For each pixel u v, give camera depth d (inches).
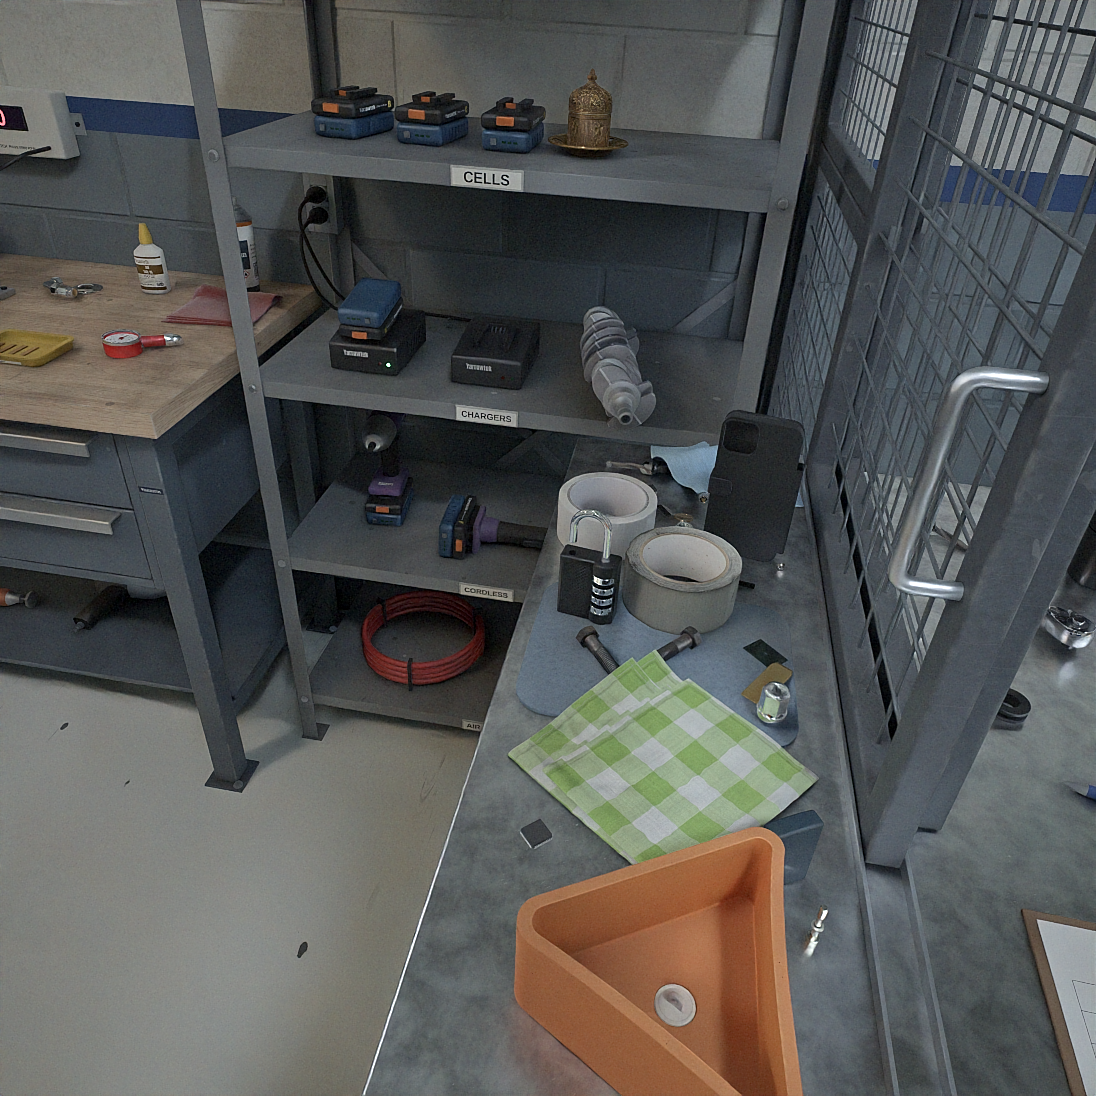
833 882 21.80
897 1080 17.93
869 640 27.82
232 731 69.37
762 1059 17.52
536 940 17.25
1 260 72.93
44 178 70.35
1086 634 29.11
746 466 31.67
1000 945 20.57
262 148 48.39
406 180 47.97
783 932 17.64
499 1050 18.06
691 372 61.42
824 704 27.15
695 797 23.61
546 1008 17.97
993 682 20.10
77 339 59.27
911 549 17.30
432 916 20.52
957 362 21.28
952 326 26.75
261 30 61.28
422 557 65.85
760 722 26.16
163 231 71.12
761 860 19.91
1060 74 21.00
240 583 81.70
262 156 48.62
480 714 72.23
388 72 61.37
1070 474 15.37
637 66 58.44
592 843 22.44
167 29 62.34
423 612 83.16
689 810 23.23
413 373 59.00
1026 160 57.53
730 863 19.81
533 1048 18.12
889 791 20.76
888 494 26.56
